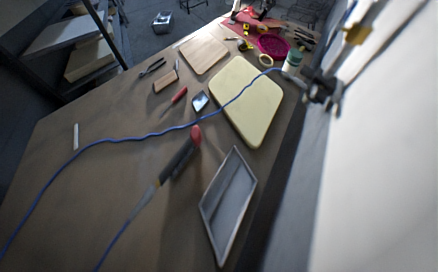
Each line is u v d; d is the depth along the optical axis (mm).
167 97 682
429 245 91
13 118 659
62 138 551
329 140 287
